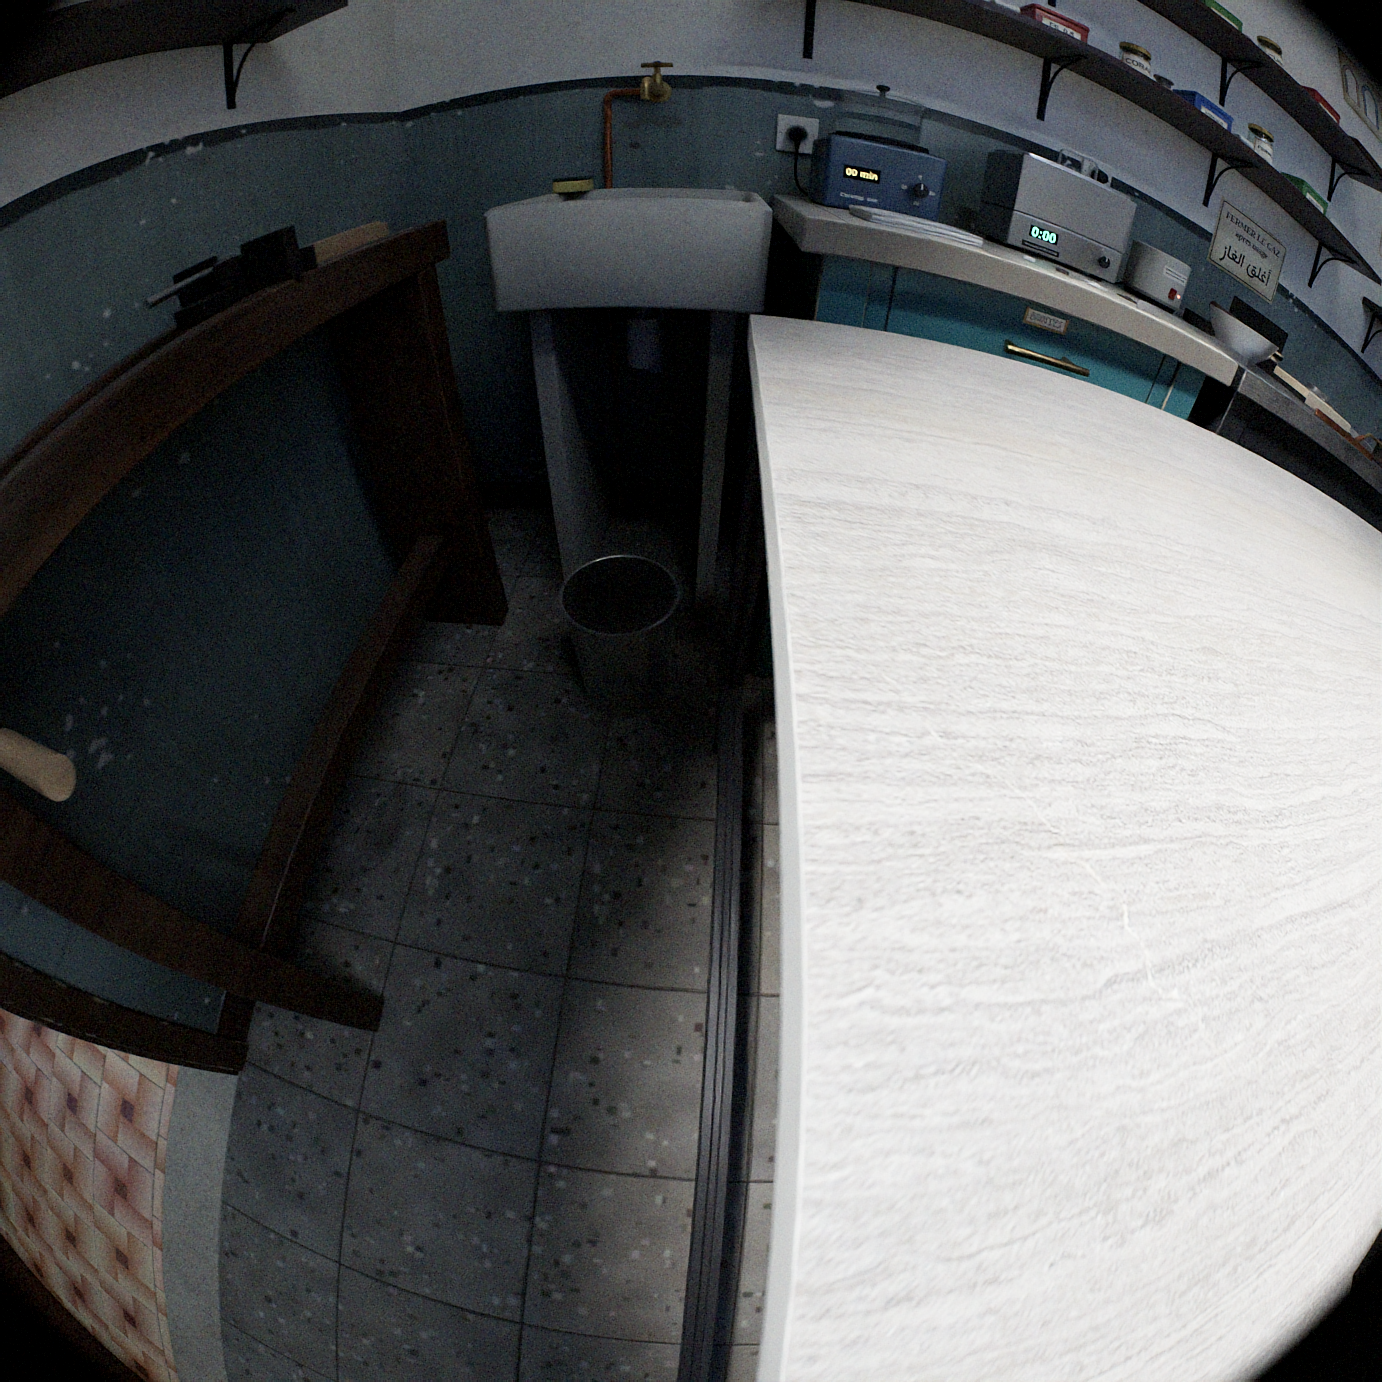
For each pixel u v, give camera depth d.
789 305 0.986
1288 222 0.470
